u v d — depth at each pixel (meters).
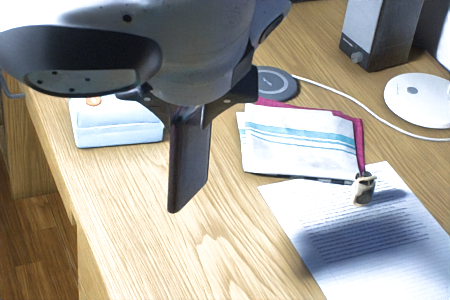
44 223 2.062
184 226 1.028
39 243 2.006
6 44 0.492
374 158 1.178
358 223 1.064
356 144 1.194
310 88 1.306
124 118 1.108
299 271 0.986
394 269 1.004
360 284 0.979
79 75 0.511
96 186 1.071
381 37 1.314
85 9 0.479
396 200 1.108
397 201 1.107
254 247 1.011
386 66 1.367
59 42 0.485
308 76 1.333
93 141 1.119
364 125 1.240
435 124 1.240
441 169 1.173
